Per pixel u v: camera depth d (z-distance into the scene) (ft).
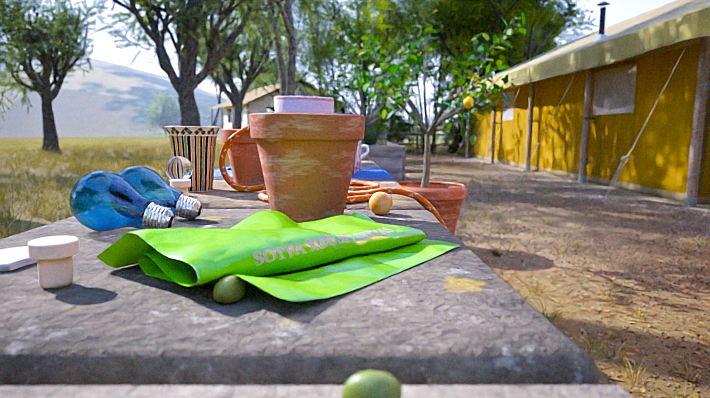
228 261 1.033
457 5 54.530
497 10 53.973
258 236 1.157
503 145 43.214
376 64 11.733
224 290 0.981
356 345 0.821
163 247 1.074
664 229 14.541
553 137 33.183
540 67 31.167
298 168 1.798
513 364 0.802
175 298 1.033
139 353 0.793
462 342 0.837
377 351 0.807
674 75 21.236
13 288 1.085
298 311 0.971
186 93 29.416
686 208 18.735
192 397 0.654
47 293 1.056
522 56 58.142
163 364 0.788
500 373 0.797
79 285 1.111
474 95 12.271
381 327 0.897
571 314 7.075
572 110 30.507
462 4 53.352
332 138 1.772
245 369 0.790
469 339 0.850
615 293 8.299
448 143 62.399
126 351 0.794
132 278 1.168
